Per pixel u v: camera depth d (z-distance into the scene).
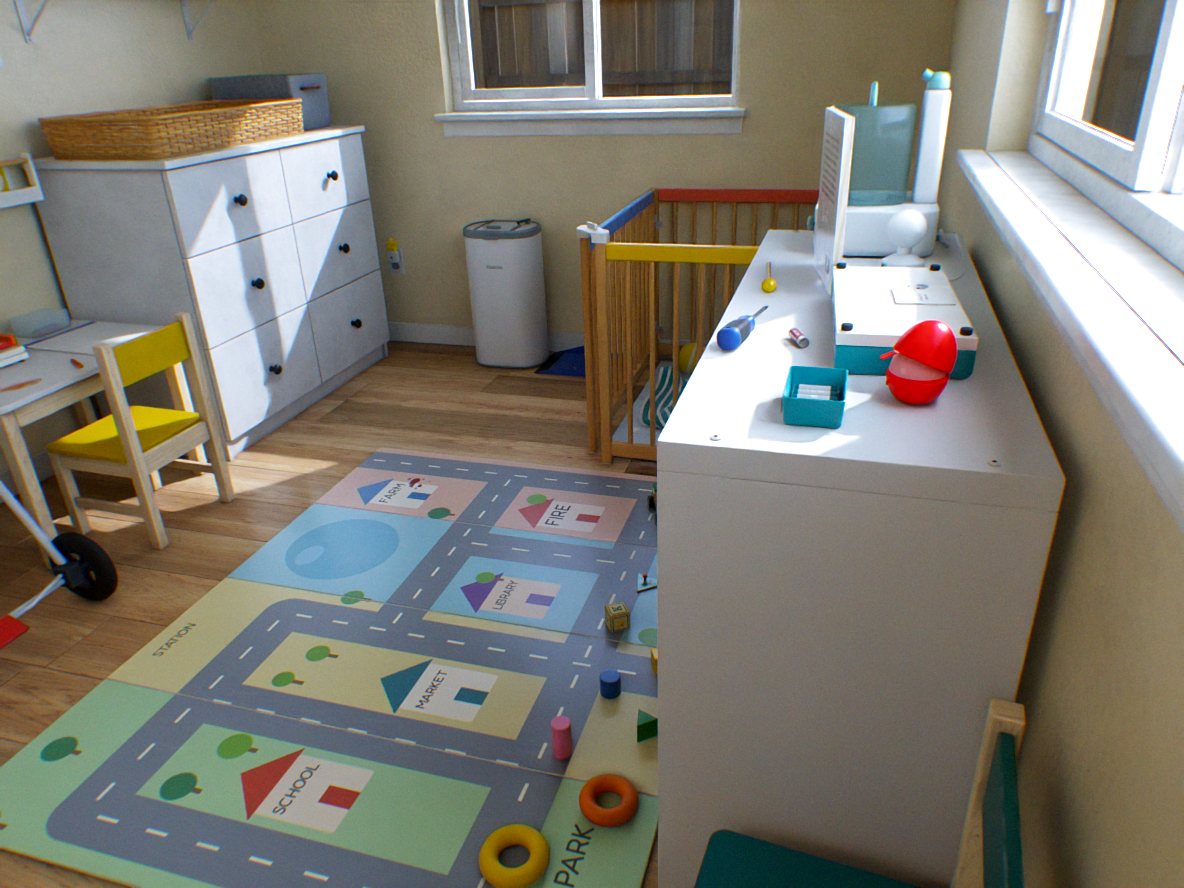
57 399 2.061
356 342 3.220
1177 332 0.656
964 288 1.372
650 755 1.476
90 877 1.309
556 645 1.756
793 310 1.298
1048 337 1.002
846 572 0.894
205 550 2.167
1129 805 0.621
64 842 1.358
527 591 1.934
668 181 3.060
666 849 1.153
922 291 1.166
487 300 3.208
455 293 3.505
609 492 2.345
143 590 2.014
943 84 1.499
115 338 2.320
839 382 0.975
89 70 2.600
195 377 2.233
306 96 2.962
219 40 3.105
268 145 2.623
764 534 0.903
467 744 1.516
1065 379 0.909
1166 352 0.617
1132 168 1.007
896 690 0.937
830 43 2.727
